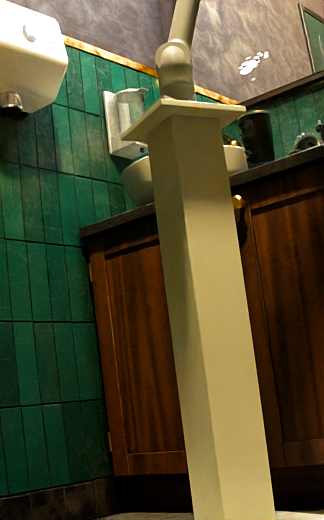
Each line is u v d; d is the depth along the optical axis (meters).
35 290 1.848
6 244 1.810
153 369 1.829
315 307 1.556
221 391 1.204
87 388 1.906
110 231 1.954
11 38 1.741
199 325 1.215
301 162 1.573
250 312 1.653
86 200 2.062
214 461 1.177
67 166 2.033
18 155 1.906
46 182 1.959
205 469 1.202
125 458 1.859
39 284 1.862
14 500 1.648
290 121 2.183
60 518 1.736
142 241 1.876
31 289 1.839
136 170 1.921
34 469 1.715
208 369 1.203
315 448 1.521
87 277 1.998
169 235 1.299
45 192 1.949
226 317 1.241
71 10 2.192
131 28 2.404
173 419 1.777
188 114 1.298
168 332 1.808
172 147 1.284
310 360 1.553
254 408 1.225
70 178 2.033
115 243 1.935
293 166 1.586
